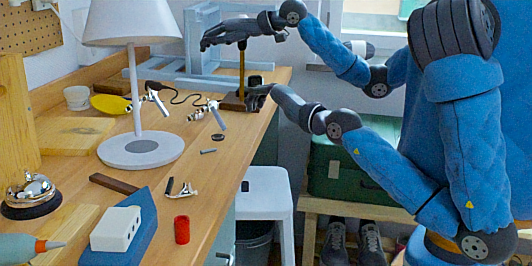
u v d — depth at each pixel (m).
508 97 0.681
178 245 0.698
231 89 1.406
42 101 1.201
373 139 0.793
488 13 0.651
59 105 1.273
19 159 0.856
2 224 0.736
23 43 1.124
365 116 1.746
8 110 0.816
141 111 1.248
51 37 1.229
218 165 0.956
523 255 1.831
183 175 0.910
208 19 1.649
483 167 0.642
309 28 1.093
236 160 0.981
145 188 0.791
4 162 0.814
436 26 0.611
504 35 0.664
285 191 1.311
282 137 1.933
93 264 0.602
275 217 1.215
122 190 0.830
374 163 0.780
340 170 1.513
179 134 1.105
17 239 0.487
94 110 1.244
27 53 1.141
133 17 0.817
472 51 0.598
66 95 1.217
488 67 0.607
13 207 0.750
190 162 0.965
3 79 0.797
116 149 0.976
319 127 0.837
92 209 0.753
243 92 1.278
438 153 0.762
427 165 0.781
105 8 0.820
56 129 1.066
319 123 0.836
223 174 0.919
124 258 0.615
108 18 0.814
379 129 1.624
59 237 0.679
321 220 2.051
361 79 1.155
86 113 1.220
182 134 1.106
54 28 1.239
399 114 1.805
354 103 1.821
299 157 1.954
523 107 0.676
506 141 0.701
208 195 0.840
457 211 0.713
